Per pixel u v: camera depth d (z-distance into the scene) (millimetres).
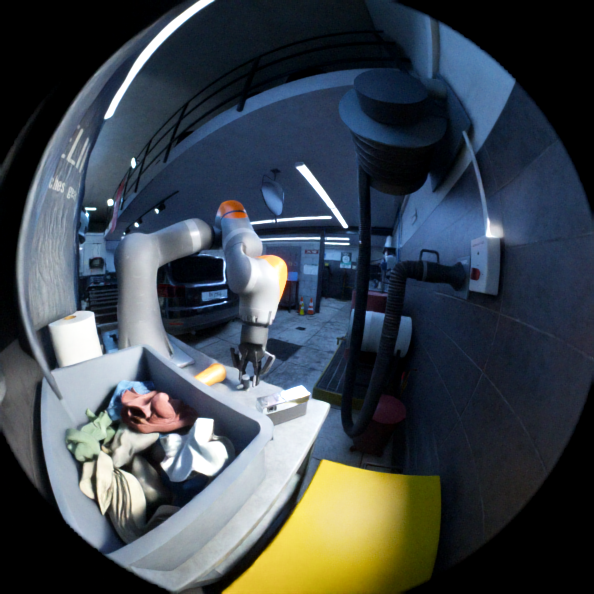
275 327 3745
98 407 206
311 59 897
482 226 368
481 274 337
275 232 5480
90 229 6108
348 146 1281
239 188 2475
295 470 238
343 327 3955
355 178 1916
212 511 88
